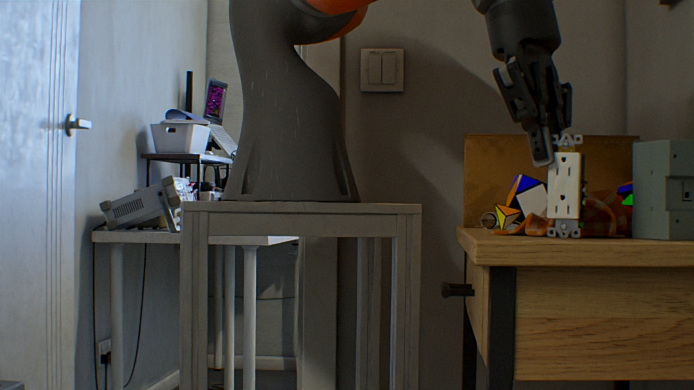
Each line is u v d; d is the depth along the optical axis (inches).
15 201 110.40
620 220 46.73
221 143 205.40
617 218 46.84
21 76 111.34
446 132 89.54
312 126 75.86
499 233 50.29
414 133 89.76
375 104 90.06
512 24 45.74
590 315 42.75
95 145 154.61
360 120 90.15
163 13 192.30
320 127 76.15
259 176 75.15
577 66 88.68
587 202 46.07
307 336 89.60
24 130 112.65
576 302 42.80
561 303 42.85
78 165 147.09
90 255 152.83
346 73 90.29
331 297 89.47
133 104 174.29
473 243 43.69
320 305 89.54
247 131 77.04
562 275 42.86
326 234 71.84
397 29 89.97
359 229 72.14
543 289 42.92
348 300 90.06
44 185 119.09
